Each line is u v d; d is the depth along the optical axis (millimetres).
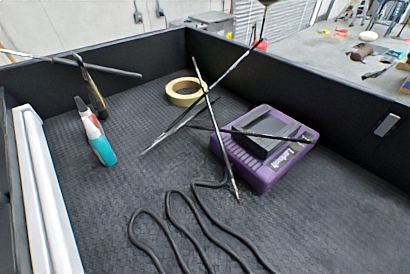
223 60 498
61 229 199
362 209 286
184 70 630
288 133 309
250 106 479
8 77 374
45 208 212
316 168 341
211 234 258
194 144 388
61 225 204
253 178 294
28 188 227
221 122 436
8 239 171
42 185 233
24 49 2122
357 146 333
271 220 276
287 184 318
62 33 2255
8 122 298
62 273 168
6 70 366
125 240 259
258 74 430
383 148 304
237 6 3645
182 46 588
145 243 256
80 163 356
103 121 445
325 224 271
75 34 2338
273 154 310
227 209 289
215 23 2880
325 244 253
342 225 270
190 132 414
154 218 277
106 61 472
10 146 260
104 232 267
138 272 233
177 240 259
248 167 295
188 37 570
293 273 230
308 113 377
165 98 511
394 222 272
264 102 454
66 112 473
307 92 360
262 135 273
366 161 332
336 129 348
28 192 223
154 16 2817
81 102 337
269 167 291
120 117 455
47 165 267
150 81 580
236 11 3698
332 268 234
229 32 3160
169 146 385
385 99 274
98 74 476
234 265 237
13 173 228
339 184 317
